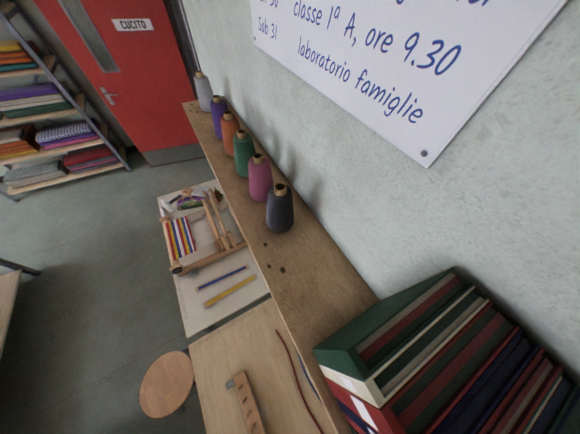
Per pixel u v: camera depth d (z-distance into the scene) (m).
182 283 1.218
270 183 0.605
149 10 1.742
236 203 0.651
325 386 0.387
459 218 0.253
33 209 2.352
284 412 0.901
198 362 0.993
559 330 0.207
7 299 1.614
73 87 2.282
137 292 1.858
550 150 0.168
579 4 0.133
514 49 0.161
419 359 0.207
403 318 0.232
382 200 0.358
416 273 0.352
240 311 1.804
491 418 0.179
